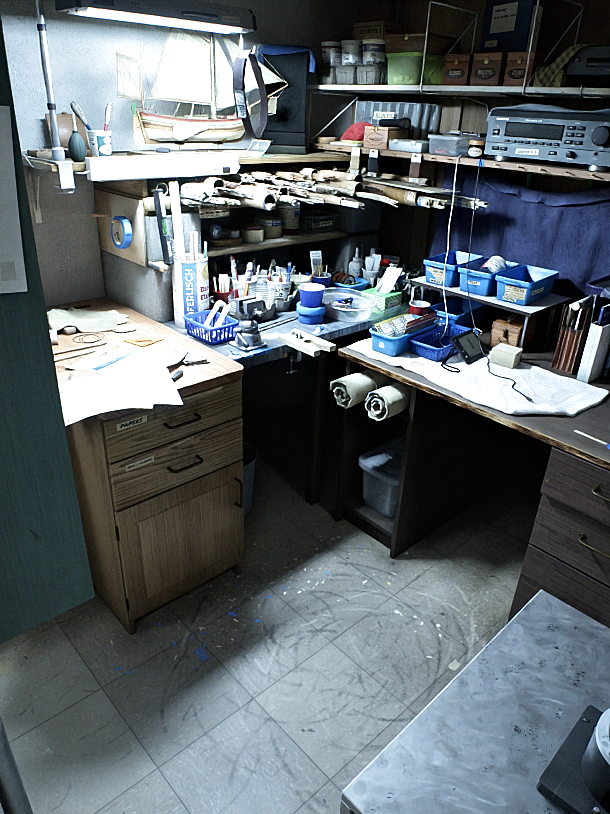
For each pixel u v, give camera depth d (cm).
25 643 176.5
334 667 173.7
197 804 137.3
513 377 184.0
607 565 151.7
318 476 240.3
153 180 199.0
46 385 38.2
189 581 187.5
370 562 215.2
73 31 186.4
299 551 219.1
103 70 197.0
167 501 168.8
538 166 181.9
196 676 169.0
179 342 185.6
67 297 217.5
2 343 35.3
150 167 179.4
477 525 236.9
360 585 204.5
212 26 152.8
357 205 204.2
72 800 136.7
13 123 31.4
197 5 146.9
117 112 205.3
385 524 219.4
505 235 225.7
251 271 216.6
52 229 204.9
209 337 186.6
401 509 207.3
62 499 42.1
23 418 37.9
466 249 237.3
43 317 36.4
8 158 31.7
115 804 136.4
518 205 217.0
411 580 207.6
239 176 205.5
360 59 227.4
